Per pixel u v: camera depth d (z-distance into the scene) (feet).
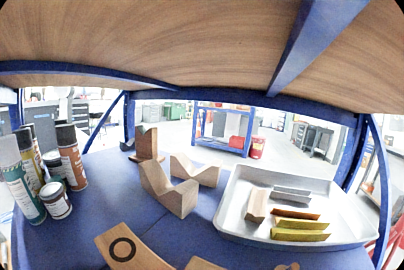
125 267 0.268
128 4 0.168
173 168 1.341
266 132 19.435
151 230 0.625
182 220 0.762
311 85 0.586
